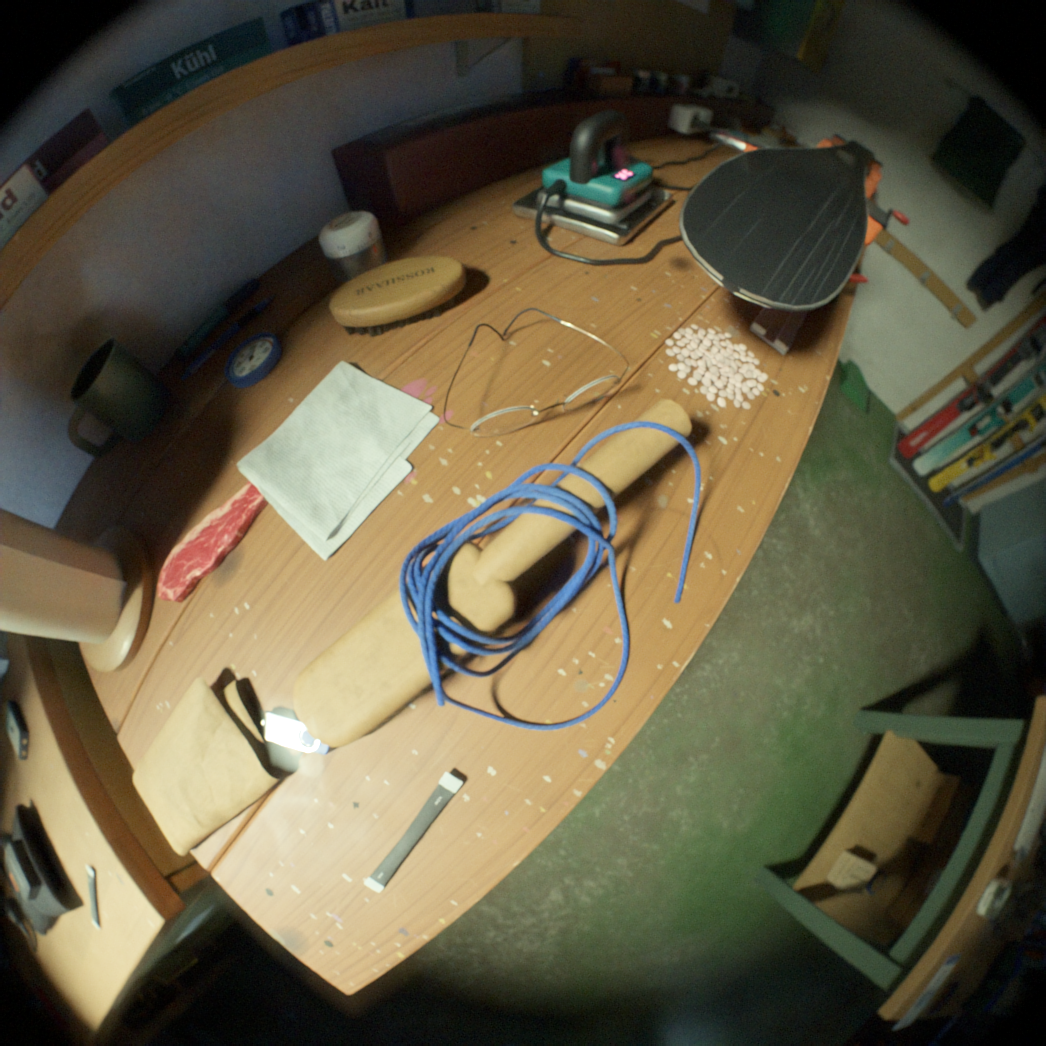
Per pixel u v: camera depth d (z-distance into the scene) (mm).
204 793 170
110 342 194
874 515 1175
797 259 150
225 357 290
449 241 326
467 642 170
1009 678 951
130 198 127
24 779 128
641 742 989
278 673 218
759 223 153
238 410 271
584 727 213
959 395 931
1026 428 610
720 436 263
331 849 188
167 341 283
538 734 212
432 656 159
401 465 251
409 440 256
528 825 197
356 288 265
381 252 298
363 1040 611
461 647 166
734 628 1070
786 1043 503
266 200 257
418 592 170
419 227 337
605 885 870
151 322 249
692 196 162
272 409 270
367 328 283
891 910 561
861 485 1208
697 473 205
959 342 776
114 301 191
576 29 169
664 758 975
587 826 925
